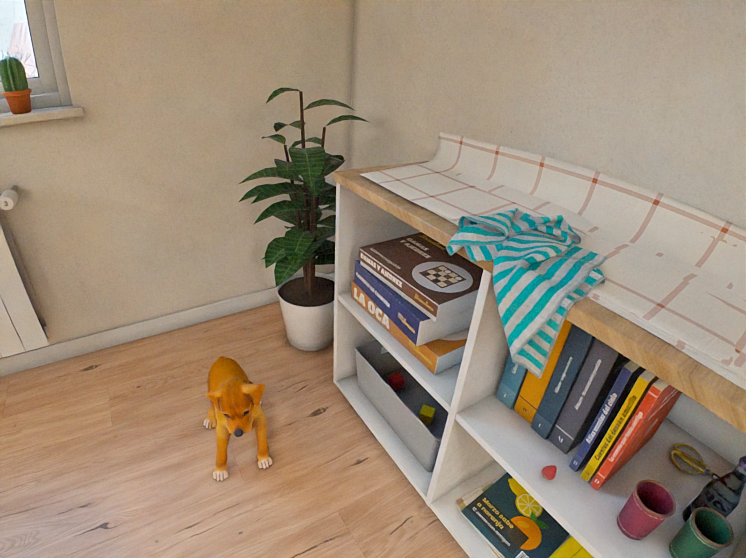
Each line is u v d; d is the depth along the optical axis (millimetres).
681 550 509
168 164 1337
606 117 777
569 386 657
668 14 622
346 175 952
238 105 1372
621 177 782
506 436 737
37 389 1276
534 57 880
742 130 576
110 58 1100
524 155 824
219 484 1049
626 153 761
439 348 873
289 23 1329
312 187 1128
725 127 597
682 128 658
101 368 1396
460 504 946
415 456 1073
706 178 644
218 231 1550
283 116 1478
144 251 1427
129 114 1201
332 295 1522
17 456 1043
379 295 980
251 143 1461
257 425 1065
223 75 1299
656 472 661
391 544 936
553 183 784
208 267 1596
